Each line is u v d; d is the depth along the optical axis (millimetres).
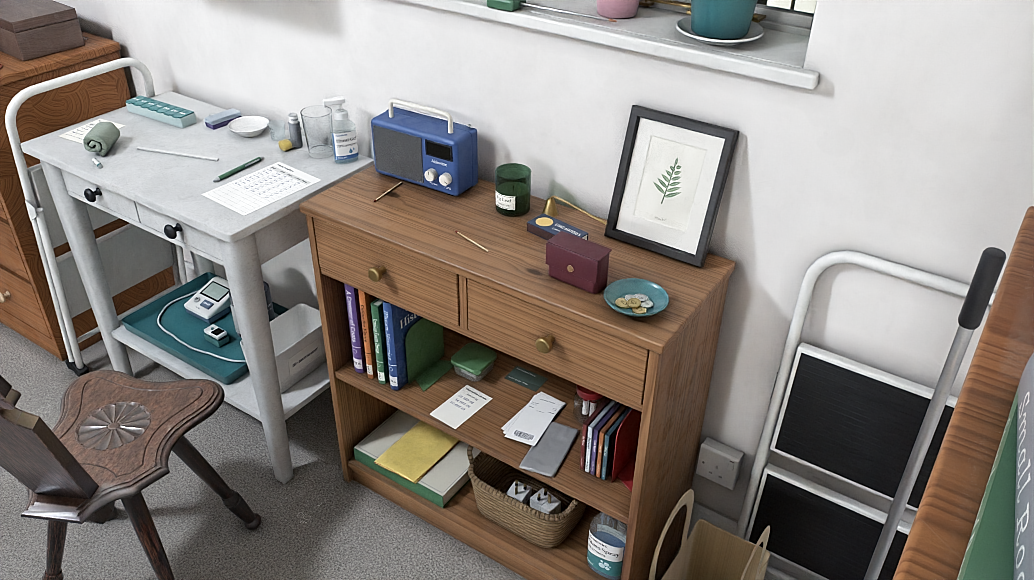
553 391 1914
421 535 2028
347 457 2119
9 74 2142
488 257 1564
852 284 1478
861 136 1352
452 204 1730
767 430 1648
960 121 1260
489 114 1761
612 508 1634
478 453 2094
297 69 2030
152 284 2730
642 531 1658
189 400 1805
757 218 1523
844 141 1371
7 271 2467
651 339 1365
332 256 1753
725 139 1462
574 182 1718
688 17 1509
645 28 1511
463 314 1607
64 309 2331
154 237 2519
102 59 2346
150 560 1713
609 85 1568
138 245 2482
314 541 2009
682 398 1587
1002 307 404
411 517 2073
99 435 1717
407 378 1923
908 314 1446
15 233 2300
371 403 2131
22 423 1359
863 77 1308
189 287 2496
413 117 1771
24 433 1376
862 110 1332
